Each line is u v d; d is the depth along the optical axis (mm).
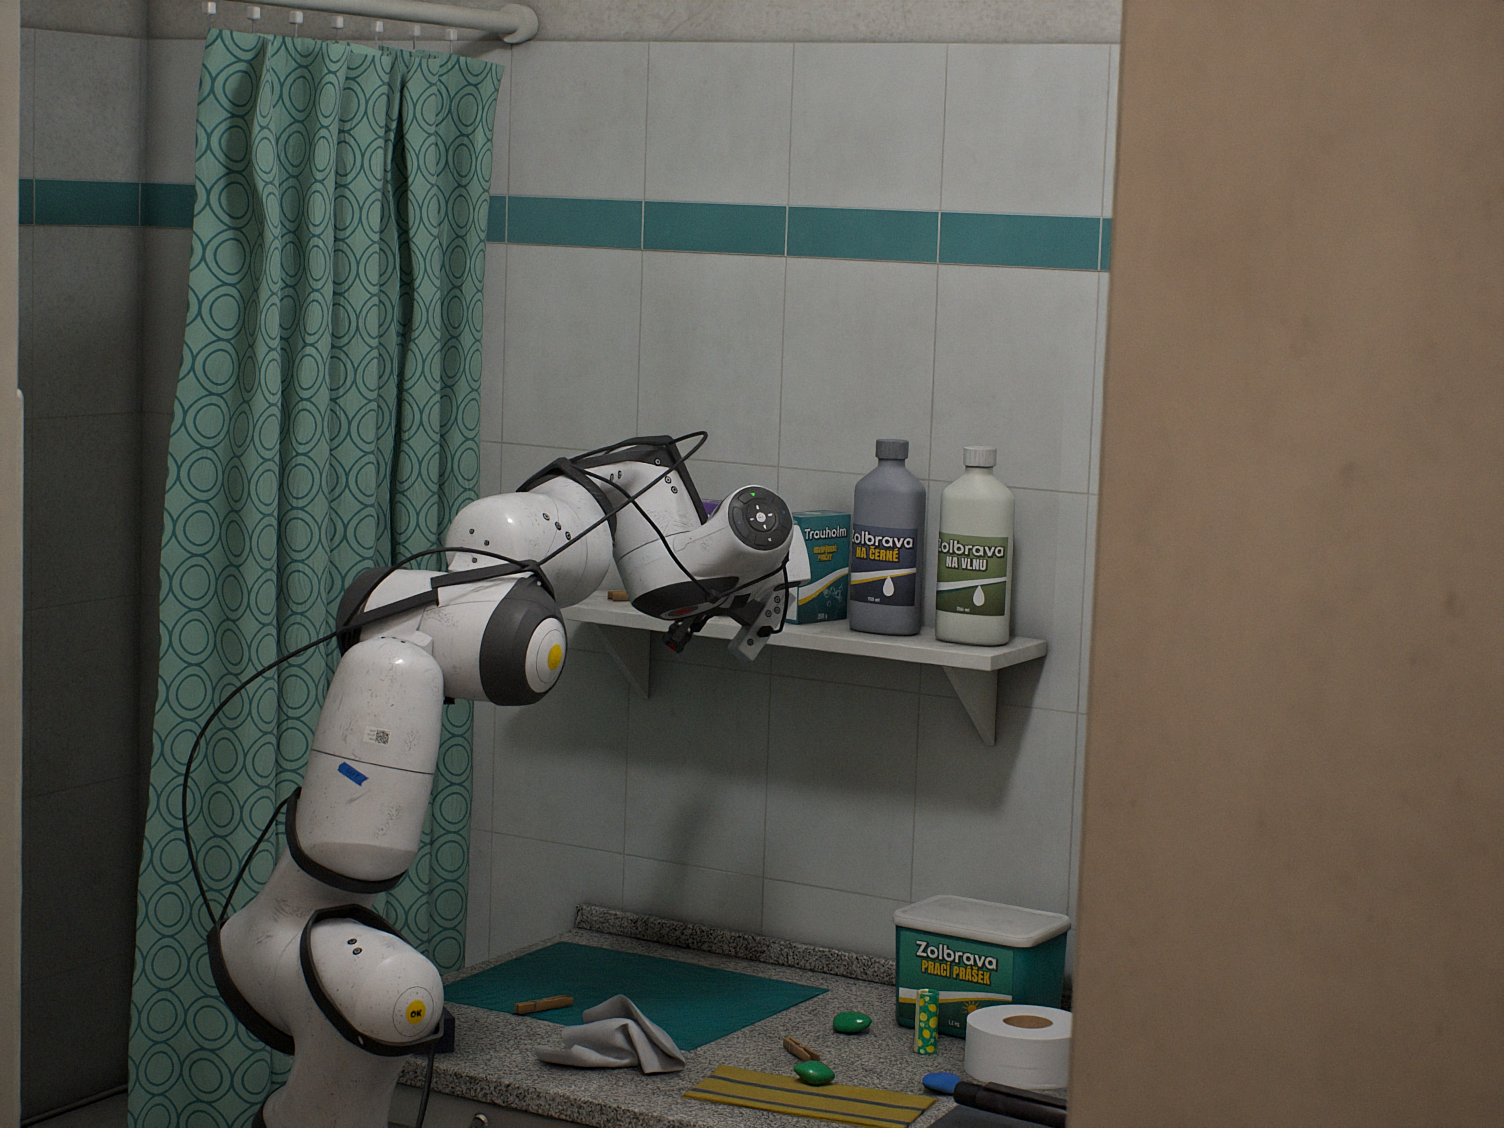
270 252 3107
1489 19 1170
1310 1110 1276
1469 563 1190
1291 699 1275
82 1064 3978
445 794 3538
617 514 2949
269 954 2520
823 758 3481
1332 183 1243
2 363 1903
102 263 3870
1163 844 1346
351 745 2502
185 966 3220
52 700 3863
